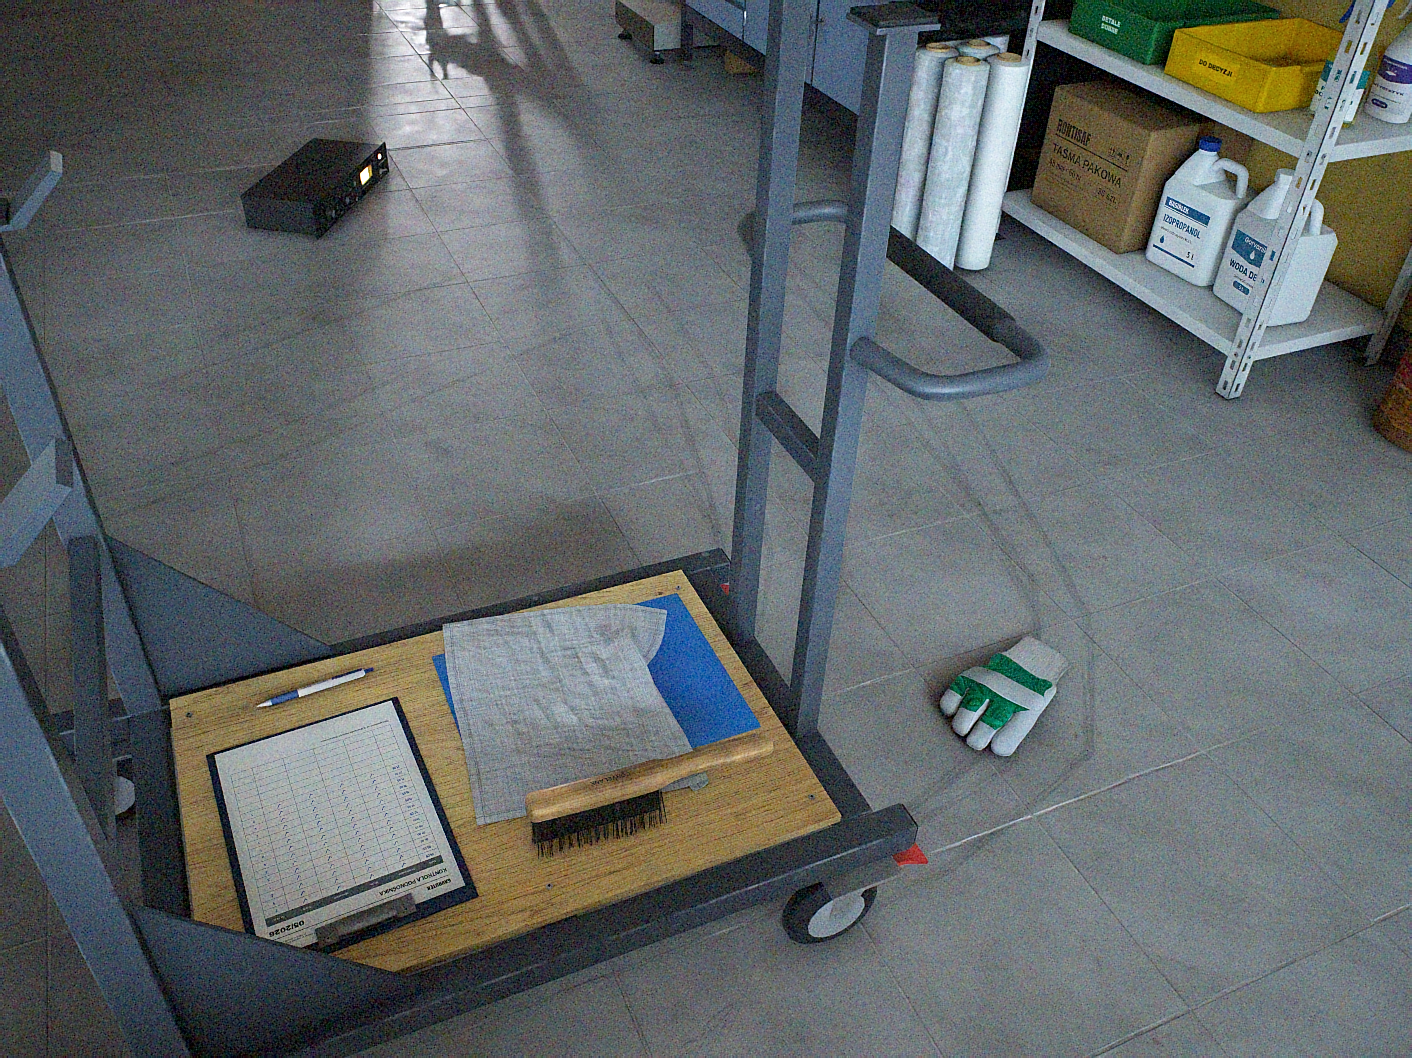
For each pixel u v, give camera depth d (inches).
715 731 56.42
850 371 44.31
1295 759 67.18
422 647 60.23
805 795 53.59
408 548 79.11
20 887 57.32
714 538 81.28
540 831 49.68
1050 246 122.48
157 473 84.72
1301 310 99.27
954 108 105.07
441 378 96.72
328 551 78.53
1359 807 64.58
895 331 106.30
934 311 109.73
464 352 100.24
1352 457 92.65
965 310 46.49
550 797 49.18
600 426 91.93
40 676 68.49
